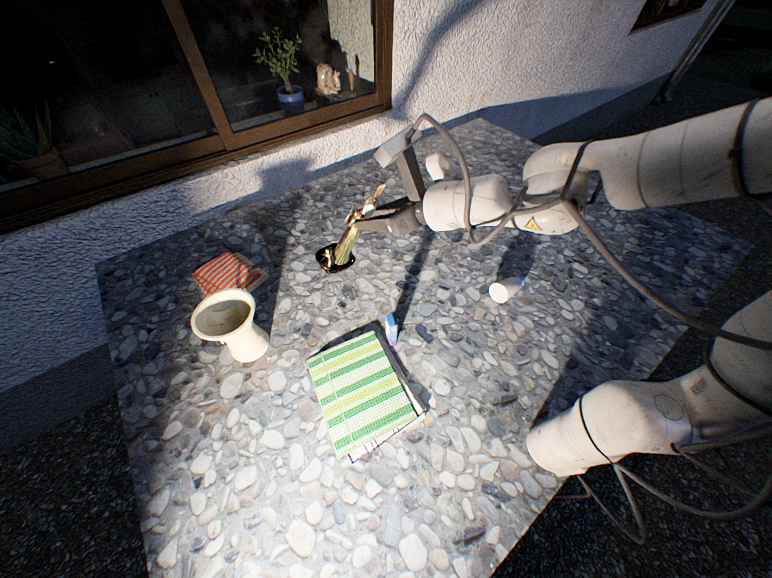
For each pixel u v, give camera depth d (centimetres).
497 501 57.1
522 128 222.9
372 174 128.4
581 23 185.7
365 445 62.4
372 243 101.6
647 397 37.3
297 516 55.7
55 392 126.4
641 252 99.1
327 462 61.1
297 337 79.1
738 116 20.9
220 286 87.0
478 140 147.7
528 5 150.1
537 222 33.7
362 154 146.0
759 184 21.0
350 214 58.7
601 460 45.8
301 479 59.3
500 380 71.9
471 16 133.8
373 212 57.7
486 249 99.9
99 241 100.9
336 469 60.3
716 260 96.8
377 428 63.9
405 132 43.1
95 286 109.6
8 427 123.6
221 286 87.0
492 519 55.4
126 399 69.0
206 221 108.7
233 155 110.8
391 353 75.7
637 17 222.1
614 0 191.2
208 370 73.3
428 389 70.5
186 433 64.5
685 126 23.5
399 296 87.6
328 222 108.5
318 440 63.7
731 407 31.5
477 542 53.4
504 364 74.4
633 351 76.7
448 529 54.5
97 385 137.0
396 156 41.8
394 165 133.0
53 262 96.9
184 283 90.5
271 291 88.7
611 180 27.4
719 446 31.3
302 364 74.3
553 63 194.8
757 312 25.9
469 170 130.5
